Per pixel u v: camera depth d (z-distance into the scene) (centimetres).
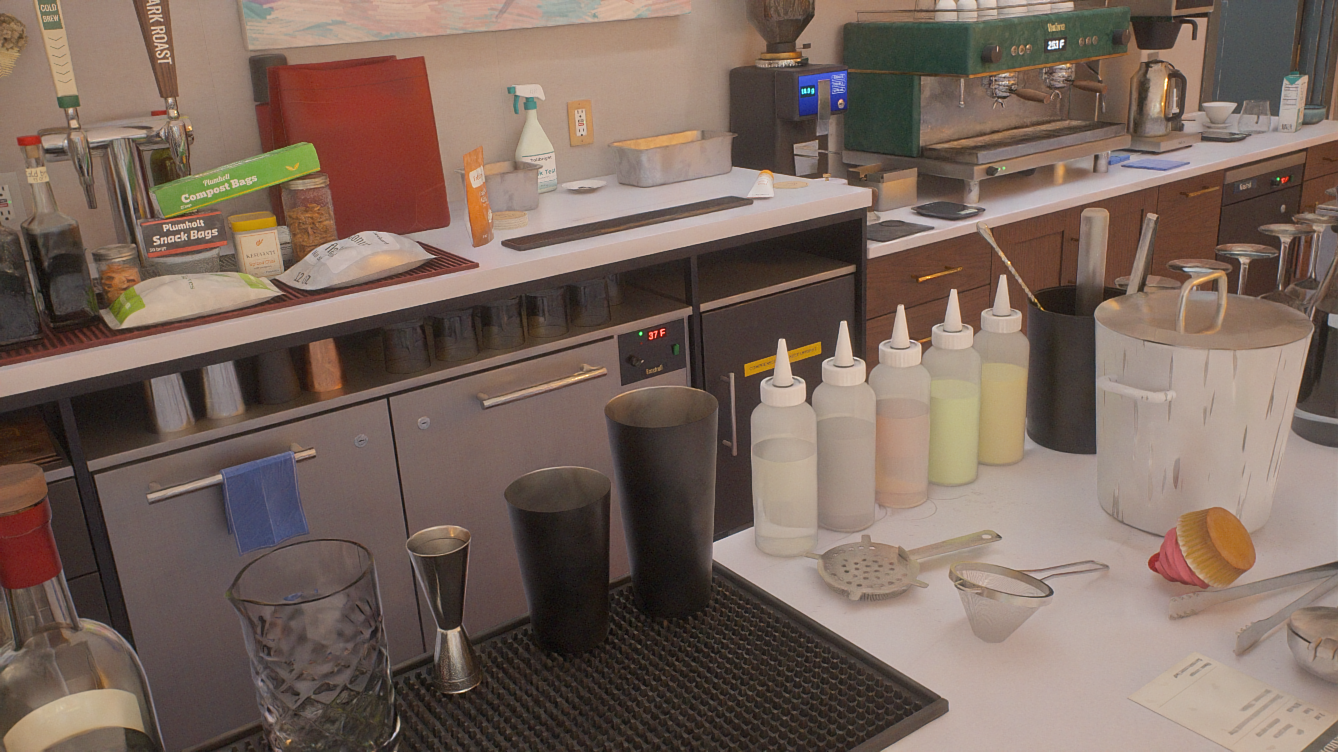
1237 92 548.7
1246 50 540.5
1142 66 381.1
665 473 88.7
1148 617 92.5
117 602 193.2
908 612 95.1
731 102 319.2
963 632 91.9
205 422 198.9
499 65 282.3
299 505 201.5
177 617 199.9
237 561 203.8
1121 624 91.8
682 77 315.0
